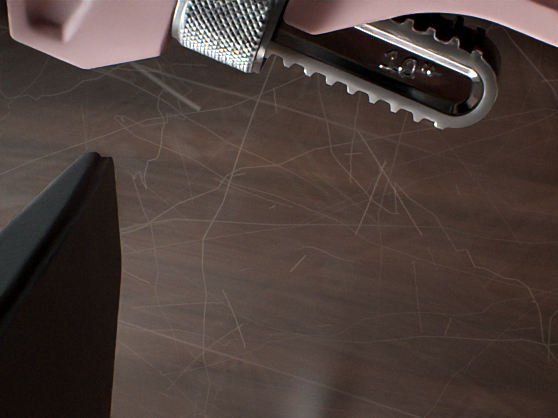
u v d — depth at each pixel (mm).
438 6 209
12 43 266
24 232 93
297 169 268
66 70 267
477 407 300
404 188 264
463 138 252
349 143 260
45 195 100
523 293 274
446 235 269
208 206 281
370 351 297
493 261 270
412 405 306
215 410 326
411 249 274
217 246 288
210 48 220
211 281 296
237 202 278
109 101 269
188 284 299
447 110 224
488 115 247
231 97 260
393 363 298
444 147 254
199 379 320
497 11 208
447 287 278
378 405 309
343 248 279
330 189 269
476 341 287
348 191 268
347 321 293
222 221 283
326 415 316
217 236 286
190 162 274
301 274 287
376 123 255
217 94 261
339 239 277
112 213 111
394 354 296
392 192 265
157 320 310
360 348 298
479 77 219
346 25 215
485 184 258
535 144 248
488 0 207
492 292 276
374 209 269
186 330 309
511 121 246
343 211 272
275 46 224
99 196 105
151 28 223
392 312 287
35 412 86
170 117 268
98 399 104
